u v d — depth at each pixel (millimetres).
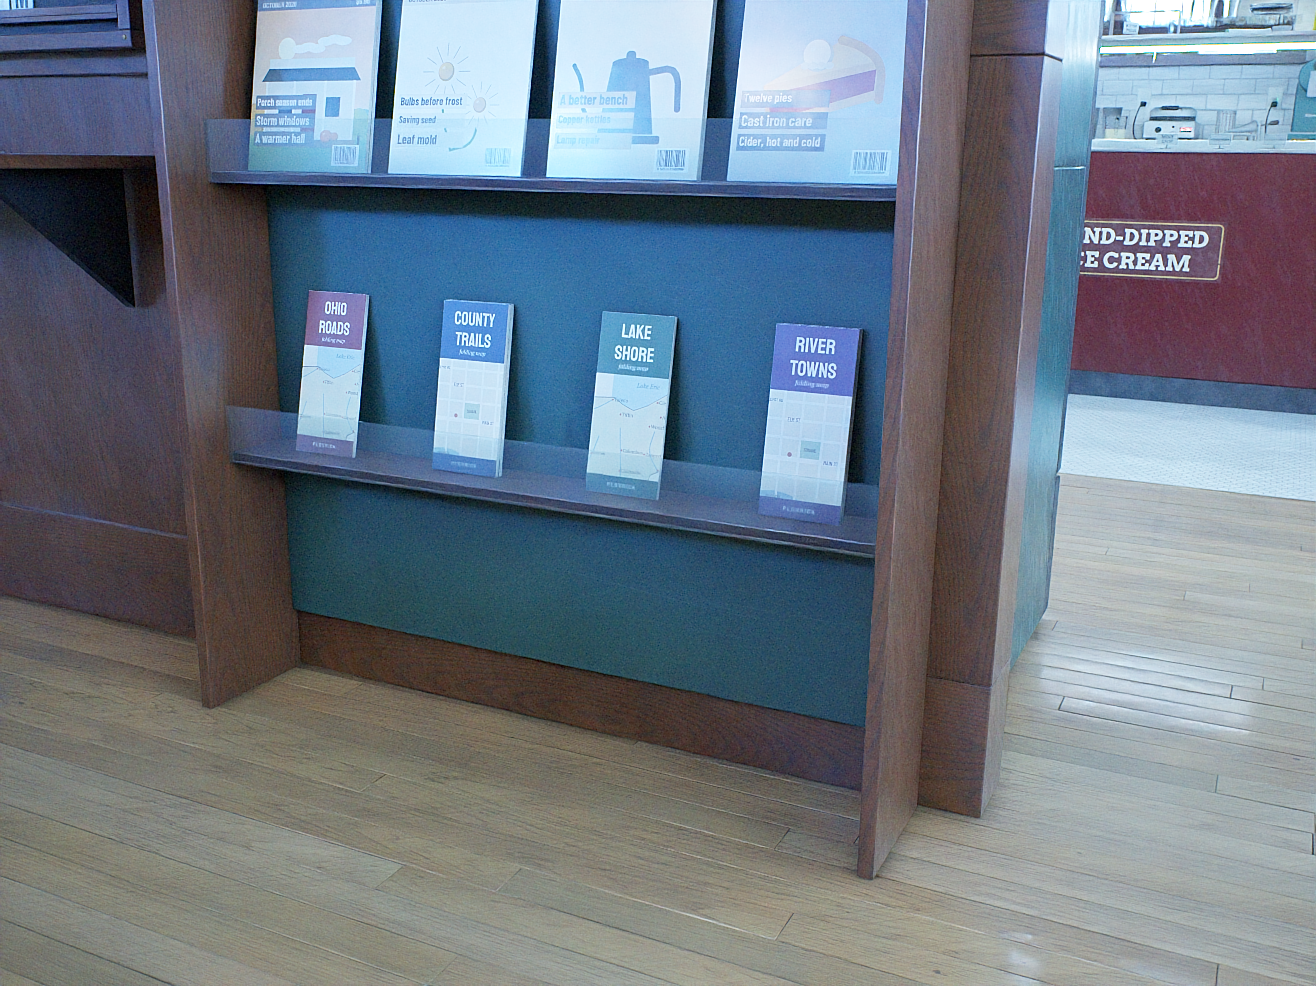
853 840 1572
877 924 1399
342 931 1375
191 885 1457
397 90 1695
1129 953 1354
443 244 1765
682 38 1513
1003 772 1751
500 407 1738
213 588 1886
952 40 1340
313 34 1747
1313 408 4256
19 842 1542
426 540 1895
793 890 1462
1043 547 2194
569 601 1807
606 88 1559
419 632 1942
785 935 1377
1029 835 1587
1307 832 1605
